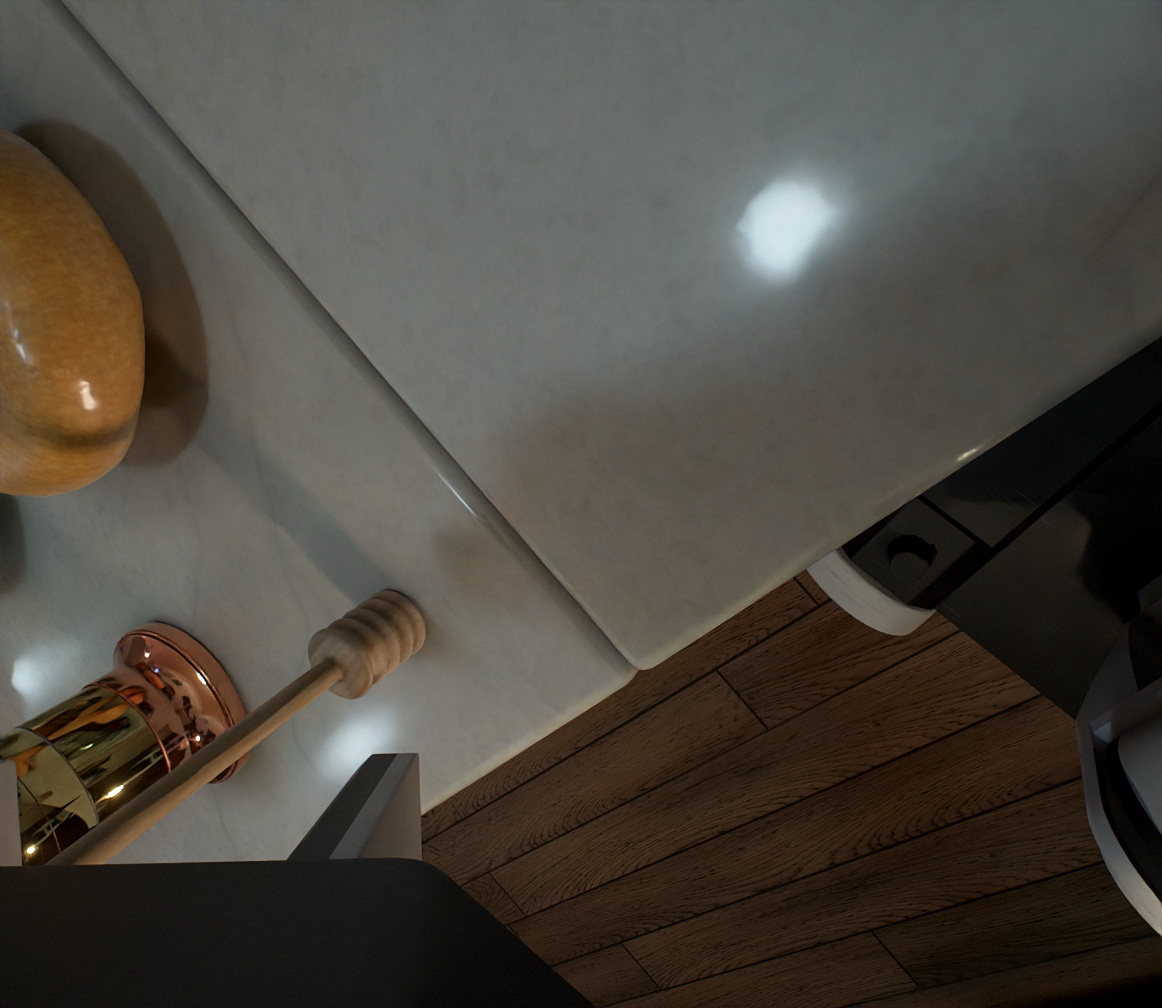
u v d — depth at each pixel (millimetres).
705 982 1494
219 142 181
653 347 149
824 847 1257
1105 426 716
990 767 1081
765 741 1238
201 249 195
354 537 206
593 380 158
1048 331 119
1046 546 794
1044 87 109
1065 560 791
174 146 190
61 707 234
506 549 184
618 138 139
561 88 140
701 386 148
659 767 1358
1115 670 515
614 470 163
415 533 195
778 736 1224
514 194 151
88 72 192
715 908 1414
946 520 790
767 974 1413
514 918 1699
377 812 89
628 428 158
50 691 324
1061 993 1152
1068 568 792
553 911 1629
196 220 193
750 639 1186
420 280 168
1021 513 775
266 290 190
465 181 155
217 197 189
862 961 1302
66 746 222
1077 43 106
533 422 168
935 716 1093
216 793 289
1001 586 828
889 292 127
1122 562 767
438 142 155
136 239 205
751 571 156
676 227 140
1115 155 108
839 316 132
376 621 193
